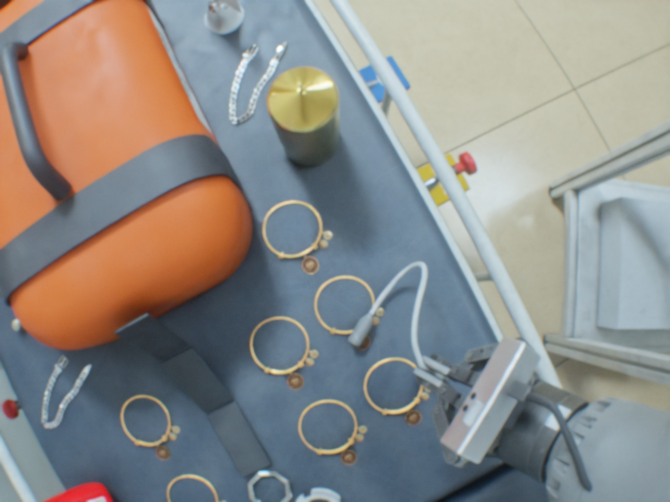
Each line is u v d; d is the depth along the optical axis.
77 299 0.440
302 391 0.571
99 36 0.451
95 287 0.440
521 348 0.343
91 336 0.470
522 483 0.563
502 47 1.264
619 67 1.264
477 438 0.336
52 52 0.447
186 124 0.471
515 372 0.342
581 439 0.315
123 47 0.455
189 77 0.596
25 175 0.438
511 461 0.367
